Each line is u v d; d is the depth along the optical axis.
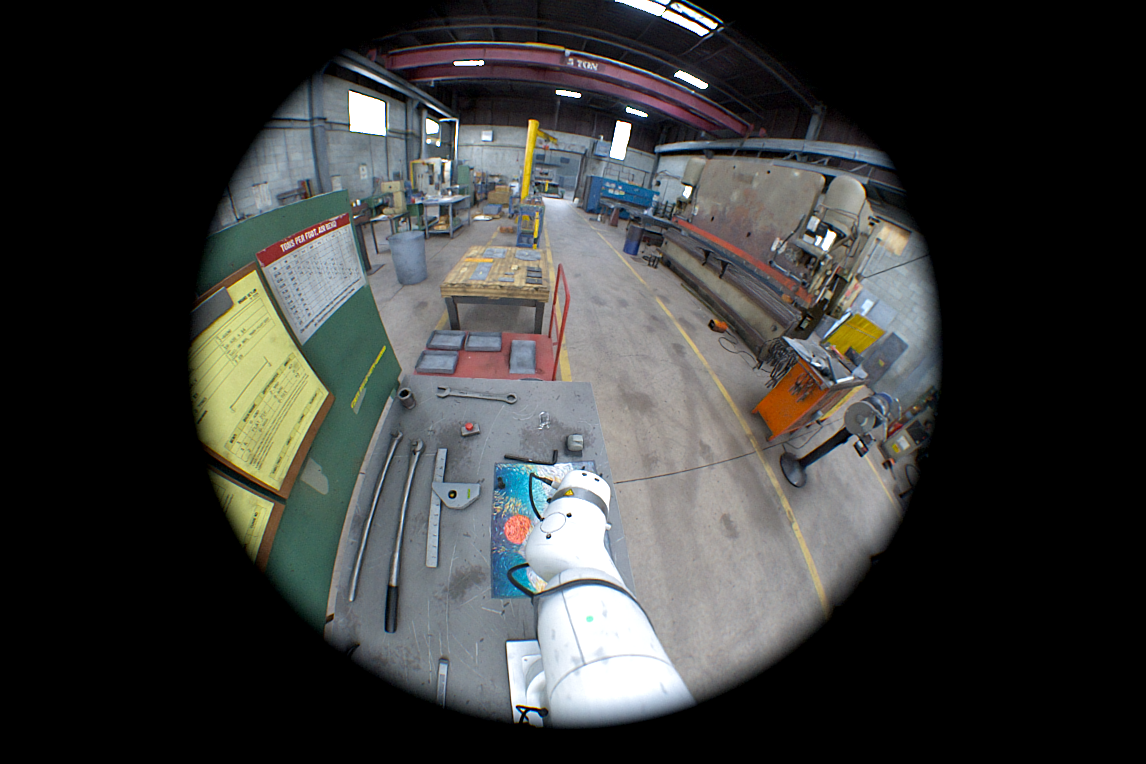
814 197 1.758
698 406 2.030
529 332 2.485
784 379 1.678
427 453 0.547
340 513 0.328
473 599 0.313
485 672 0.195
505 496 0.508
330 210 0.297
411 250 2.627
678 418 1.891
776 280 2.626
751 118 5.529
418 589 0.297
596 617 0.090
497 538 0.427
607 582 0.117
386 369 0.611
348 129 3.600
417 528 0.398
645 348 2.601
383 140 5.344
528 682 0.171
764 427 1.908
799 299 2.265
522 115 10.789
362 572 0.279
